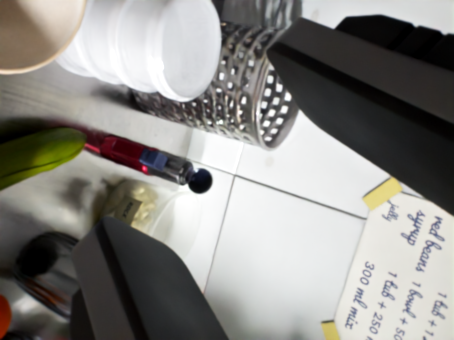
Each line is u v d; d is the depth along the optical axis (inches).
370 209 18.45
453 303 16.95
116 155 16.05
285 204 20.46
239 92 14.27
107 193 18.03
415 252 17.59
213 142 22.57
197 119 16.22
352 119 2.12
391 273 18.03
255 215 21.25
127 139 16.76
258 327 21.08
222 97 14.71
